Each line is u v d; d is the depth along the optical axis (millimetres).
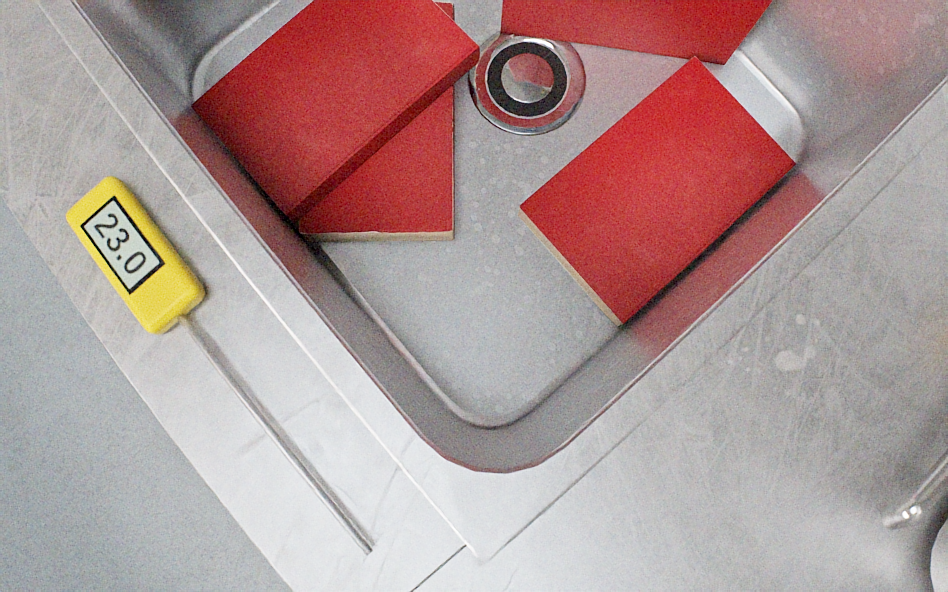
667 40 545
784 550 323
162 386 334
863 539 324
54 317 1243
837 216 345
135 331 338
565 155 559
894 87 436
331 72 514
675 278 542
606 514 326
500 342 538
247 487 328
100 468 1205
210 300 340
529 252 548
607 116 564
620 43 561
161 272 326
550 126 561
